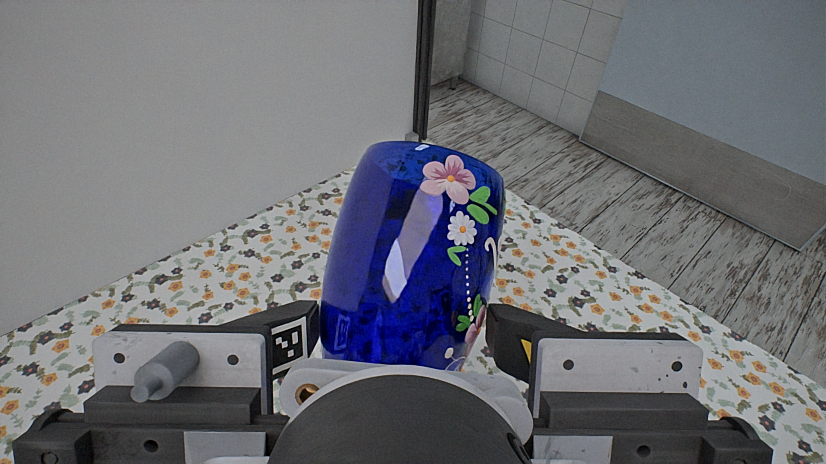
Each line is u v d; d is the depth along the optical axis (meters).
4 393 0.431
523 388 0.458
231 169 0.562
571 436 0.104
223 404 0.104
